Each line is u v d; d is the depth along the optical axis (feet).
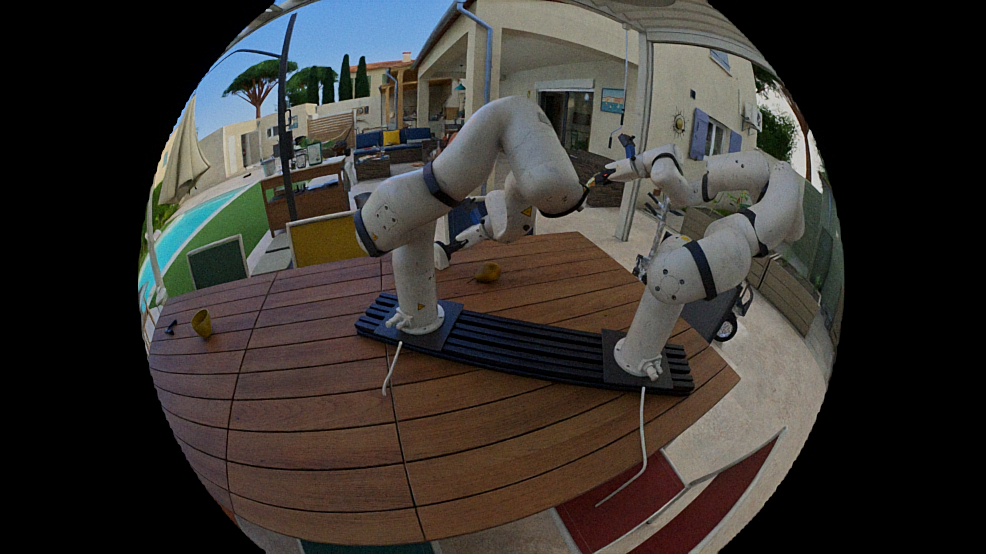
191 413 1.161
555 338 2.320
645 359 1.868
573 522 1.841
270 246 8.730
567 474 1.450
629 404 1.873
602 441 1.633
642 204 14.216
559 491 1.355
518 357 2.128
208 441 1.062
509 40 11.204
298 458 1.331
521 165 1.256
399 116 24.836
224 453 1.076
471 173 1.346
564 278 3.301
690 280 1.252
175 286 6.352
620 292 3.099
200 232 11.126
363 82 52.471
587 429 1.722
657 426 1.680
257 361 1.936
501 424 1.769
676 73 10.197
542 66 18.167
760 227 1.039
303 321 2.466
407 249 1.955
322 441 1.492
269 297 2.711
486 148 1.294
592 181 2.933
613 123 13.760
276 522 0.834
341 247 4.113
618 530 1.694
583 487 1.364
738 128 13.603
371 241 1.584
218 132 22.696
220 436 1.183
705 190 1.785
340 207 10.382
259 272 7.228
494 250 3.786
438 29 9.794
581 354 2.143
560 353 2.154
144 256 8.995
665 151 1.964
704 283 1.174
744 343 5.587
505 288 3.088
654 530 2.414
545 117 1.258
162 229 14.276
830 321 4.887
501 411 1.857
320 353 2.149
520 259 3.616
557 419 1.802
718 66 10.200
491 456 1.567
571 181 1.248
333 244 4.050
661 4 1.205
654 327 1.733
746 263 1.017
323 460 1.376
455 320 2.402
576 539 1.683
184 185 4.720
